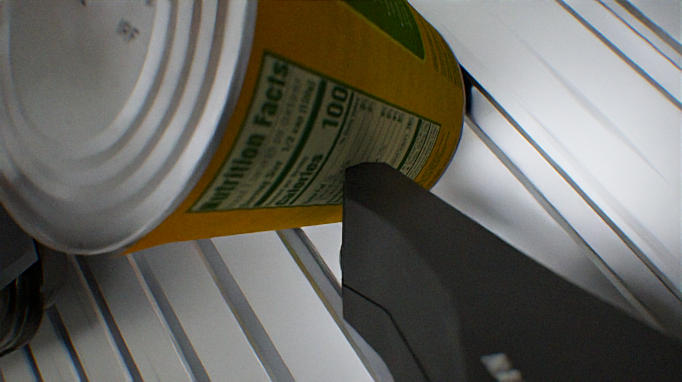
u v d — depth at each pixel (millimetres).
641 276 130
